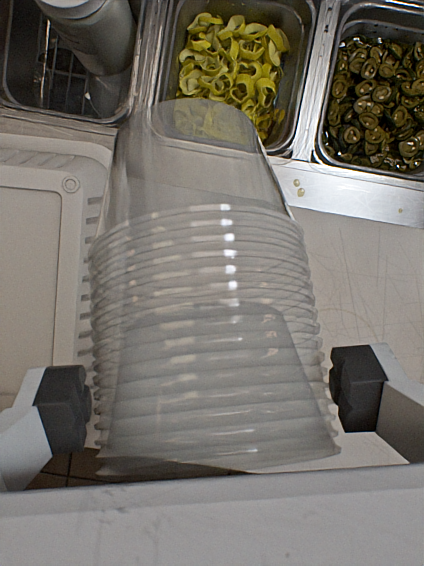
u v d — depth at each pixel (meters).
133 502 0.085
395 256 0.441
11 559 0.077
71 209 0.355
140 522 0.081
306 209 0.435
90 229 0.368
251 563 0.075
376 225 0.437
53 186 0.353
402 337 0.452
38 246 0.361
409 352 0.454
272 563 0.074
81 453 1.451
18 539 0.080
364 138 0.516
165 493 0.086
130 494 0.087
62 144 0.383
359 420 0.127
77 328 0.371
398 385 0.118
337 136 0.529
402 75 0.524
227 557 0.076
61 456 1.451
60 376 0.129
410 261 0.442
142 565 0.075
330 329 0.450
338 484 0.086
